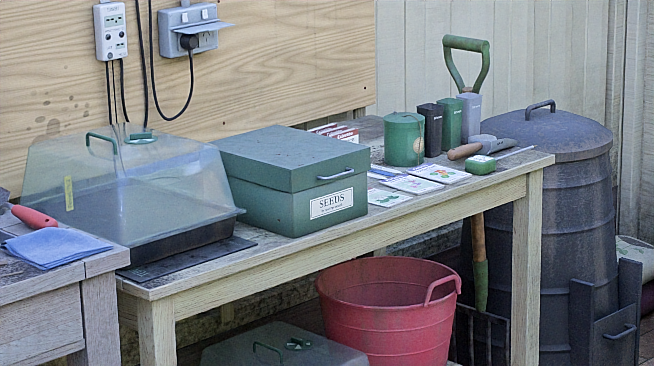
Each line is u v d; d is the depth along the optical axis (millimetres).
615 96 4664
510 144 3445
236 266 2742
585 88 4586
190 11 3240
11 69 2990
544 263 3769
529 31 4305
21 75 3010
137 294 2632
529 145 3722
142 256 2706
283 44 3518
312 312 3850
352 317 3402
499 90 4289
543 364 3821
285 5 3498
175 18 3214
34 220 2610
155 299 2616
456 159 3323
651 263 4435
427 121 3366
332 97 3673
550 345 3812
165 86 3285
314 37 3588
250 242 2832
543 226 3750
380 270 3694
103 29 3097
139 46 3212
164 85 3283
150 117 3272
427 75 4038
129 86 3213
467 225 3907
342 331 3441
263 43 3471
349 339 3435
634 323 3911
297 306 3805
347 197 2941
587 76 4583
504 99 4311
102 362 2557
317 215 2889
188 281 2664
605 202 3822
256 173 2887
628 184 4748
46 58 3045
